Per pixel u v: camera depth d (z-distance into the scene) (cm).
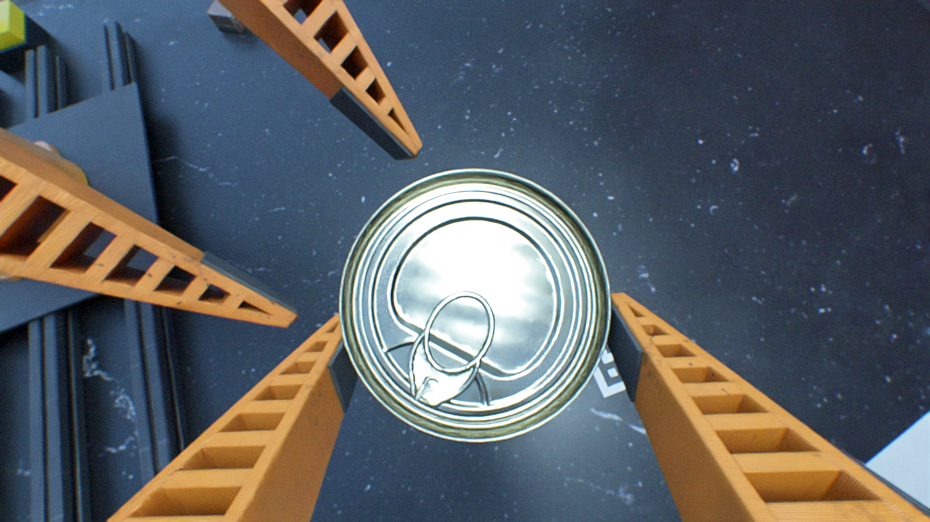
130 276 9.4
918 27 50.6
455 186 11.7
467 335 11.0
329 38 11.2
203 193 50.9
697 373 8.6
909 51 49.6
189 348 44.3
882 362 38.4
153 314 42.9
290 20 9.4
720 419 7.1
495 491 37.4
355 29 10.3
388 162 50.2
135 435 41.6
